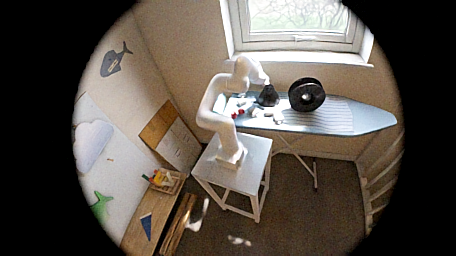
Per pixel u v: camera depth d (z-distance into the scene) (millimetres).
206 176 716
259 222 1262
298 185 1434
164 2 786
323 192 1349
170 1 778
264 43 1008
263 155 753
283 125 824
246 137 847
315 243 1081
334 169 1482
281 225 1220
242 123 880
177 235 1216
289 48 991
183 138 1578
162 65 1175
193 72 1166
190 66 1128
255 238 1180
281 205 1333
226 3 832
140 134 1110
